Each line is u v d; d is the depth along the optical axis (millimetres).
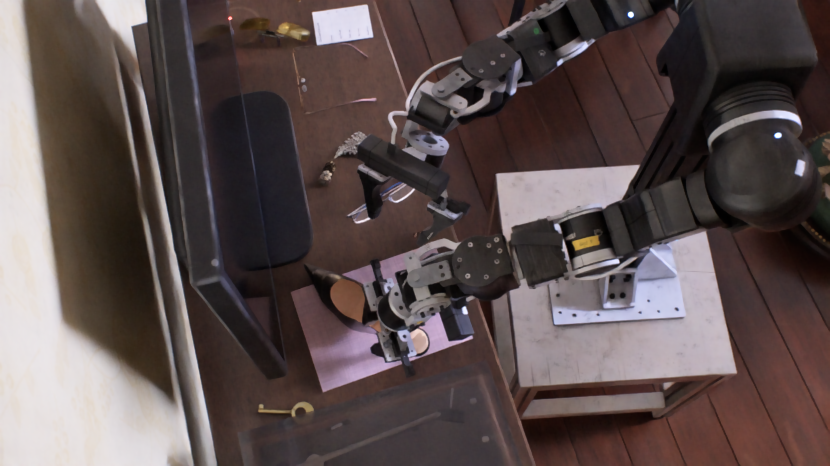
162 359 1228
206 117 935
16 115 886
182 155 876
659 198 936
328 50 1514
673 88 997
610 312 1554
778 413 1950
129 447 955
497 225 1841
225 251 869
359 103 1468
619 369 1521
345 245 1360
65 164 1015
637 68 2337
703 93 911
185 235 841
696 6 910
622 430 1940
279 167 1404
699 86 912
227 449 1233
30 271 801
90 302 961
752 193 848
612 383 1539
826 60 2337
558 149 2238
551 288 1575
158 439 1086
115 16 1621
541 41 1106
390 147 1050
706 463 1908
